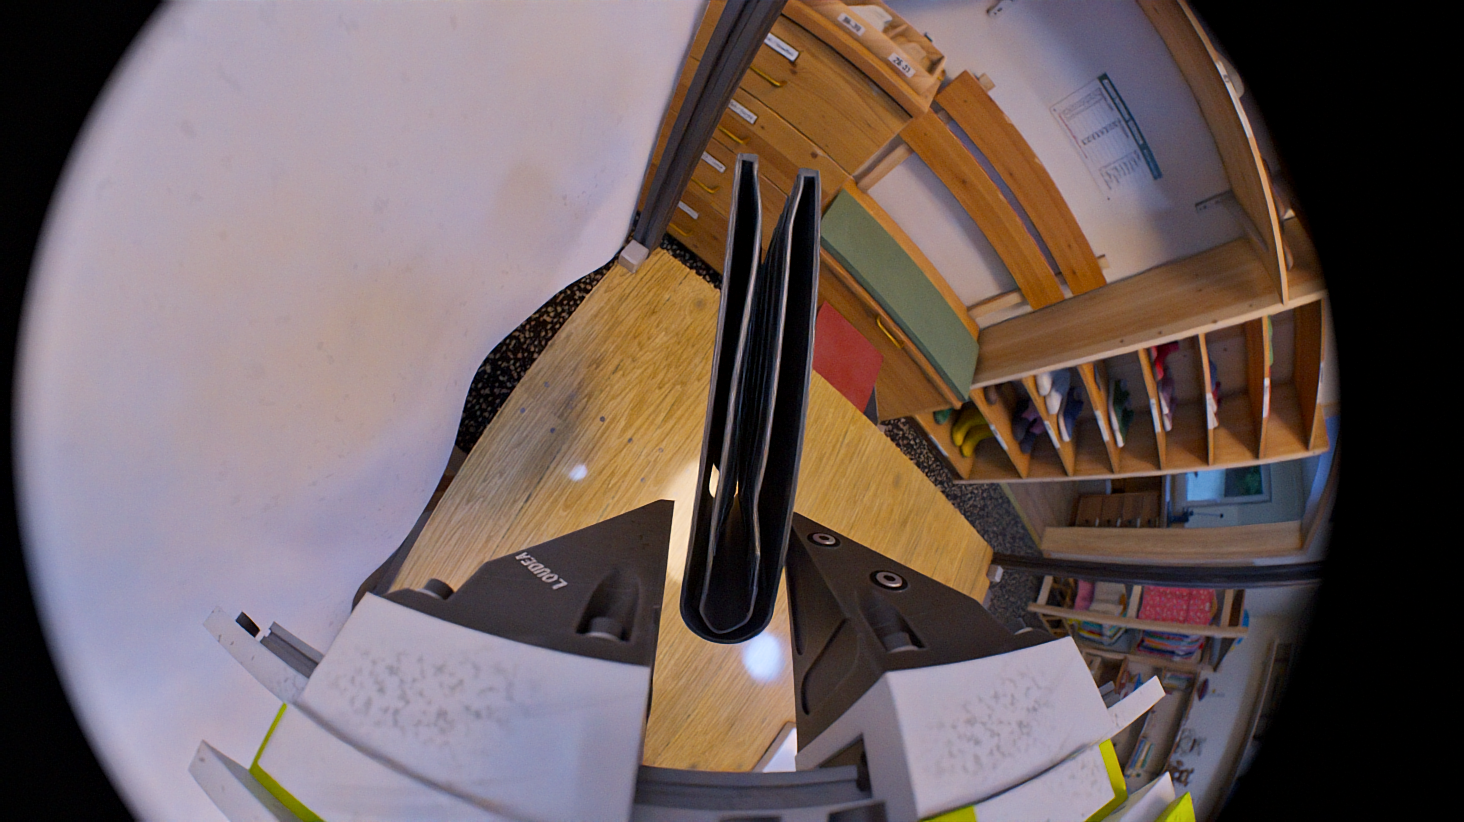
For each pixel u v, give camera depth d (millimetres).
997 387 1072
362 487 147
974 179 719
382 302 118
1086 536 1524
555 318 1114
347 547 156
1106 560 1376
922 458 1491
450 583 254
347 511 141
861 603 61
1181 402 560
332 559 145
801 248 82
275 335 67
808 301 71
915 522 389
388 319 127
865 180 973
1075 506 2055
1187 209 262
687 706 293
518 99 100
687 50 146
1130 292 537
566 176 173
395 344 141
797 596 83
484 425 1023
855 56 414
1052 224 636
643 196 1061
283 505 90
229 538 64
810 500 349
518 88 95
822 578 68
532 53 84
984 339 1095
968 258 977
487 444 275
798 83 527
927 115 663
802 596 77
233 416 57
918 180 886
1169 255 392
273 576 95
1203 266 276
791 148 669
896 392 1196
